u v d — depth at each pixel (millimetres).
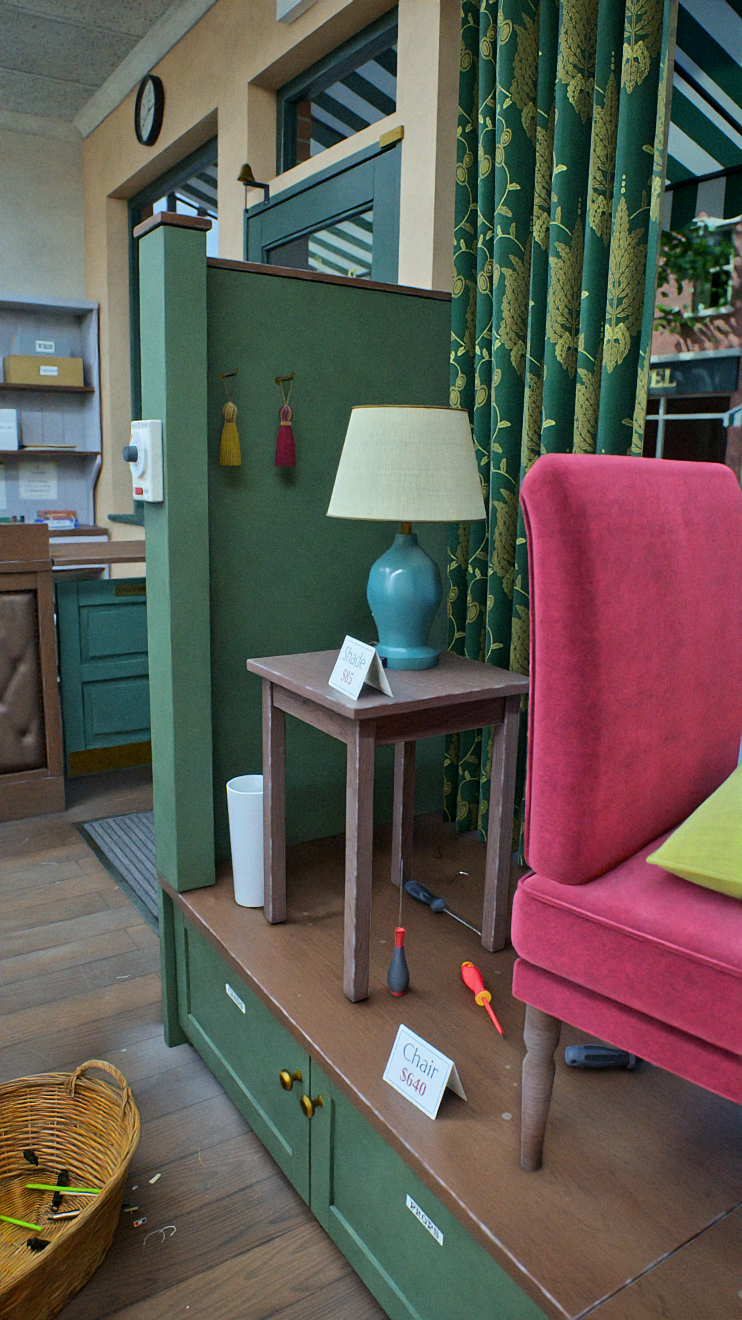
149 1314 1283
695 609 1065
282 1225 1458
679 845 913
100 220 4382
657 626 992
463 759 2005
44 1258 1181
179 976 1862
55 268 4588
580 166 1586
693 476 1102
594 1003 938
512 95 1663
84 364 4692
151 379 1589
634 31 1405
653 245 1442
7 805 3077
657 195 1422
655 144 1413
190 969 1821
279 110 2991
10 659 2998
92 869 2752
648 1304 877
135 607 3278
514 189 1698
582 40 1535
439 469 1380
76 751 3246
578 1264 927
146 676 3353
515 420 1794
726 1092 845
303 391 1789
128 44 3575
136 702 3341
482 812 1970
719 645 1128
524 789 1842
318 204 2639
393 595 1468
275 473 1790
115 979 2166
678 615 1030
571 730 925
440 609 2090
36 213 4482
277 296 1718
